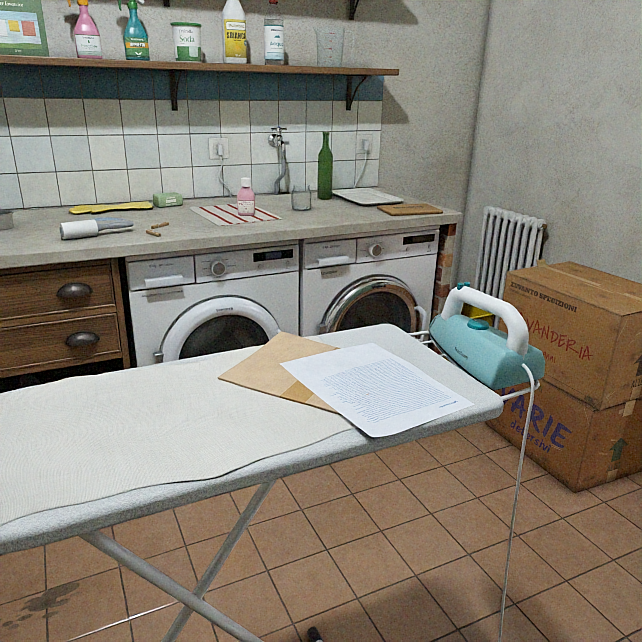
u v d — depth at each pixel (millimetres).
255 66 2141
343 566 1752
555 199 2537
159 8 2139
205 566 1744
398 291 2271
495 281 2818
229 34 2132
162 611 1596
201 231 1906
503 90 2719
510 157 2740
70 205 2243
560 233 2539
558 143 2479
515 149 2704
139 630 1542
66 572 1717
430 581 1707
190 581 1691
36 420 878
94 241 1763
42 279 1704
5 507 701
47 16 2004
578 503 2039
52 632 1534
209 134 2370
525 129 2632
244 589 1668
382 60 2585
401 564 1764
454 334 1125
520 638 1540
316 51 2444
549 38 2445
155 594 1648
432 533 1887
